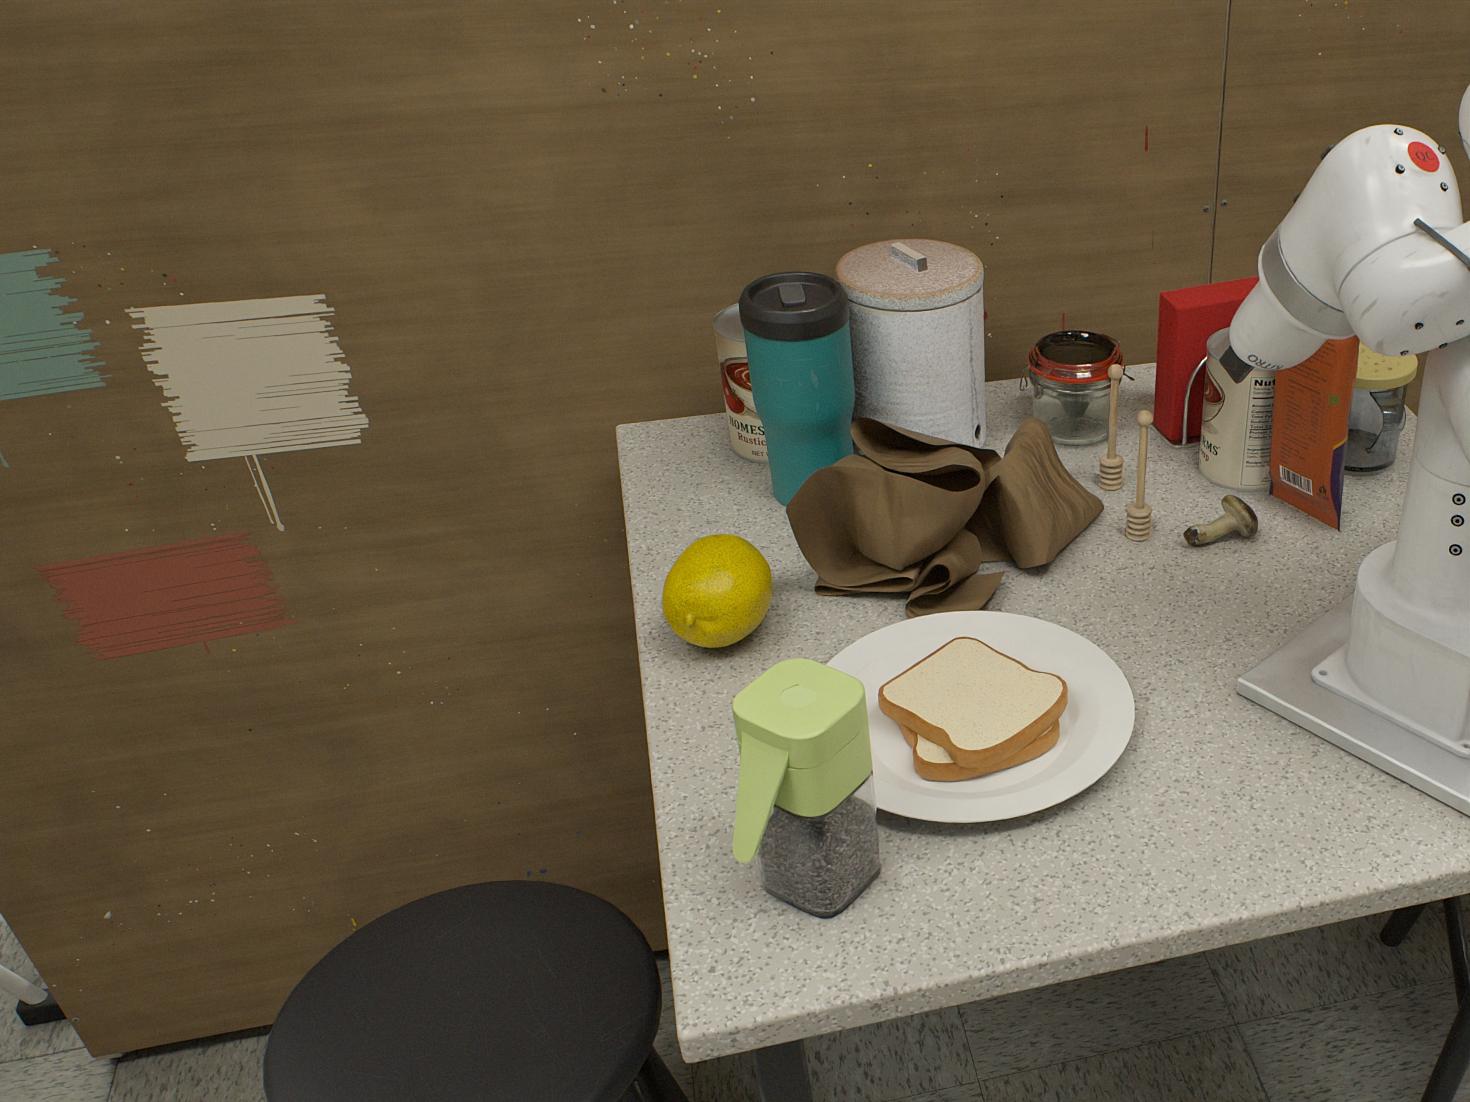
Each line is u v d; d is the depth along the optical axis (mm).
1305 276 844
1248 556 1178
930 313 1185
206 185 1146
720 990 825
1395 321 798
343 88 1132
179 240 1164
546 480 1370
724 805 941
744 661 1057
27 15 1050
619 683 1526
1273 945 1841
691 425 1320
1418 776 962
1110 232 1377
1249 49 1309
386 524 1353
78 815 1445
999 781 963
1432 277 780
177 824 1482
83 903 1507
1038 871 903
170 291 1184
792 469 1189
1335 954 1832
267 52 1104
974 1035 1722
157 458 1260
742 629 1039
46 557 1285
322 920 1604
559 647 1481
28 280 1151
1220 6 1279
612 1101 1132
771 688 812
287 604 1373
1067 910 879
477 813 1576
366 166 1169
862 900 881
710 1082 1662
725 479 1250
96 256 1155
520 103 1172
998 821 936
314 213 1179
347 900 1597
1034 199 1337
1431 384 896
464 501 1360
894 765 973
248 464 1285
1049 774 958
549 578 1432
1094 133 1316
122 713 1393
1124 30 1269
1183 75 1306
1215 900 888
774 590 1126
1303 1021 1750
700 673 1045
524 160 1199
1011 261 1367
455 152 1181
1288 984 1793
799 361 1124
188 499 1289
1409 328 800
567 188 1221
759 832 804
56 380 1201
